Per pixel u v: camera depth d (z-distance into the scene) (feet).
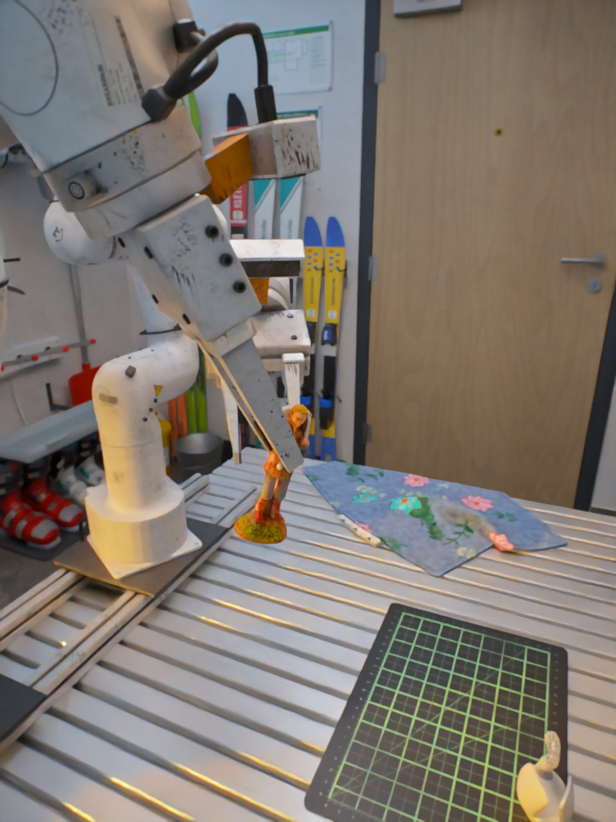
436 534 2.976
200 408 9.225
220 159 0.960
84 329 8.703
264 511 1.309
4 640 2.230
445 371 7.880
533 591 2.557
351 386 8.587
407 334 7.923
